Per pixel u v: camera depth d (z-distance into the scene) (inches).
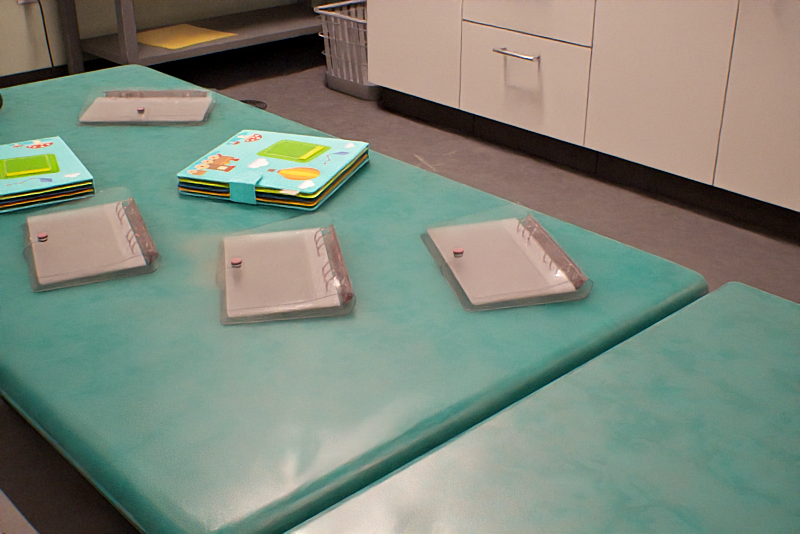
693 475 30.99
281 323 39.82
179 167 55.89
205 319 40.14
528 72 116.67
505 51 116.23
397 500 29.94
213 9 161.86
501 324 39.82
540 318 40.29
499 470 31.23
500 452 32.07
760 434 32.93
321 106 142.05
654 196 111.01
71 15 143.10
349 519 29.17
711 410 34.19
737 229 102.79
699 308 40.81
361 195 52.17
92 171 55.33
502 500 29.93
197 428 33.49
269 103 143.43
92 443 33.00
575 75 111.72
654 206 108.39
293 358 37.44
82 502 63.99
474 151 124.63
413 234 47.64
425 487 30.49
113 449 32.54
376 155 58.00
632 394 35.09
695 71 100.40
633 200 109.96
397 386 35.77
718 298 41.59
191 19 159.73
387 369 36.77
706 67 99.36
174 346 38.27
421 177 54.73
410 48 130.37
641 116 106.79
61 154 54.91
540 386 36.94
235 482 30.94
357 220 49.14
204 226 48.44
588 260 45.19
